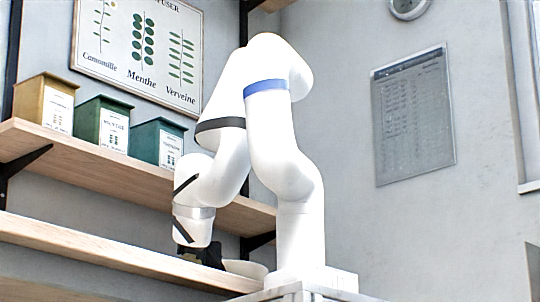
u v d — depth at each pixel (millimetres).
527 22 2562
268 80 1776
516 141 2455
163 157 2376
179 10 2769
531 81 2500
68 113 2210
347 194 2742
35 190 2284
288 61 1822
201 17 2827
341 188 2761
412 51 2725
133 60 2594
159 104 2625
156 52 2662
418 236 2553
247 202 2497
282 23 3091
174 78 2685
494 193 2442
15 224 1535
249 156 1893
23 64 2352
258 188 2829
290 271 1712
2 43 2325
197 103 2724
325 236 2754
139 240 2466
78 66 2456
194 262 1953
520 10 2577
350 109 2816
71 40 2470
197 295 1815
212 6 2890
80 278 1640
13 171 2194
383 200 2656
